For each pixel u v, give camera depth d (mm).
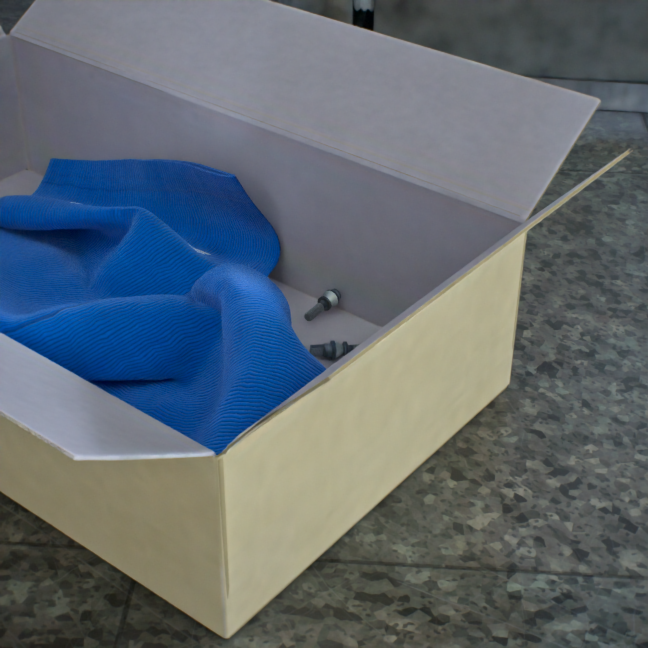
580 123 659
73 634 544
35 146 887
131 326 663
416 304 512
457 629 550
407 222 692
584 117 660
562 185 902
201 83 764
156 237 747
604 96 1005
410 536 598
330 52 742
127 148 821
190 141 778
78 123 843
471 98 691
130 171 823
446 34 958
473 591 569
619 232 846
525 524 606
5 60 853
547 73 966
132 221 760
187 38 788
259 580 545
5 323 654
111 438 453
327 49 744
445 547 592
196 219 802
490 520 608
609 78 963
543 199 884
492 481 632
